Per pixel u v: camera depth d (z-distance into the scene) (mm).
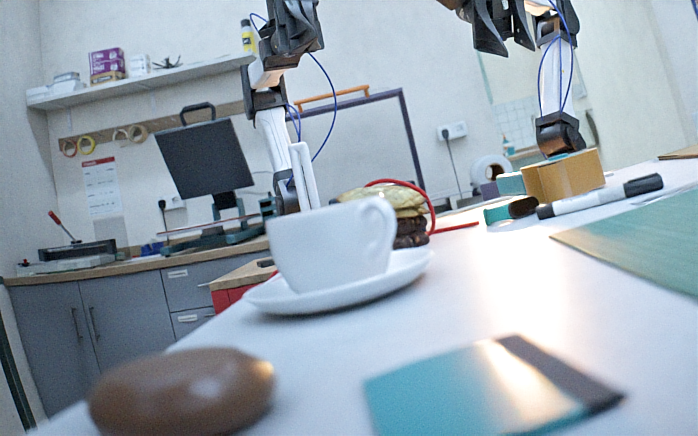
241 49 3176
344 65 3180
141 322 2203
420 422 170
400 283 415
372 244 434
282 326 383
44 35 3134
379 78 3170
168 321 2215
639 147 4254
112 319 2195
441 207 2666
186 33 3184
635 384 169
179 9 3219
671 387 158
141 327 2197
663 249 330
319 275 416
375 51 3208
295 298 384
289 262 422
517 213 691
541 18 1412
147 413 174
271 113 1303
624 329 225
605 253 367
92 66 2929
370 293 398
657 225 407
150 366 207
